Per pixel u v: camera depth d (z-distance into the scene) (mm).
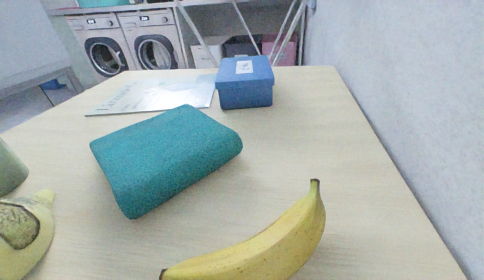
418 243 190
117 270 189
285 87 504
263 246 162
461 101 193
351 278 171
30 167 322
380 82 355
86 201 258
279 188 253
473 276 175
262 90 405
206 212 233
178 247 202
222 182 268
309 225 174
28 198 231
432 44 234
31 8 889
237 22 2492
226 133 283
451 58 206
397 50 305
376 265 177
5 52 812
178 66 2282
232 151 278
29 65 887
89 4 2171
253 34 2473
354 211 220
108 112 454
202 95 491
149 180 223
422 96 246
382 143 339
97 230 224
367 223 208
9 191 278
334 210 223
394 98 307
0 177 268
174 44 2151
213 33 2611
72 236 221
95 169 307
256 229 212
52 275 191
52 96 2661
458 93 196
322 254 187
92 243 213
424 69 244
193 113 337
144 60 2293
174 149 260
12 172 280
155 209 241
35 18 903
